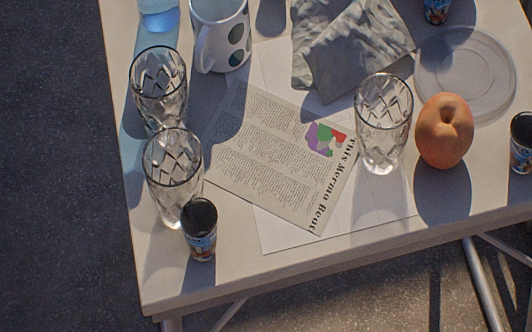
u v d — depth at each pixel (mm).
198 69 1372
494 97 1389
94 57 2221
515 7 1472
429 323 1850
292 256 1273
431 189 1315
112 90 1427
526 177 1318
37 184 2052
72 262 1952
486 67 1417
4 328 1885
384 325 1852
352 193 1317
